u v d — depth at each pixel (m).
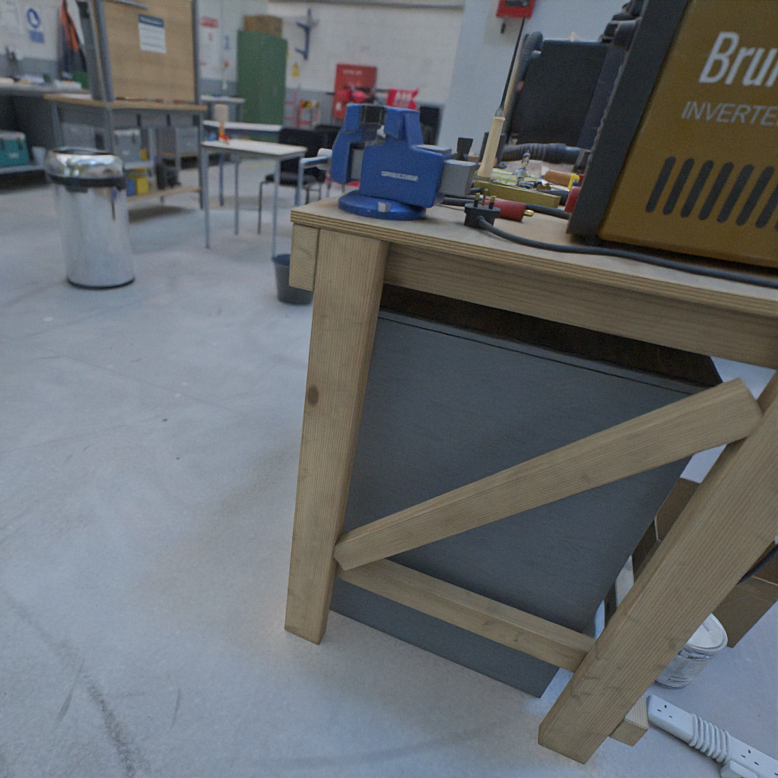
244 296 3.210
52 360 2.306
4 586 1.295
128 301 2.975
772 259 0.636
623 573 1.269
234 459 1.822
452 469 0.972
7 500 1.549
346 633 1.275
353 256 0.738
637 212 0.668
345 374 0.839
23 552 1.391
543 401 0.837
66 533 1.462
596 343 0.829
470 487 0.874
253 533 1.532
